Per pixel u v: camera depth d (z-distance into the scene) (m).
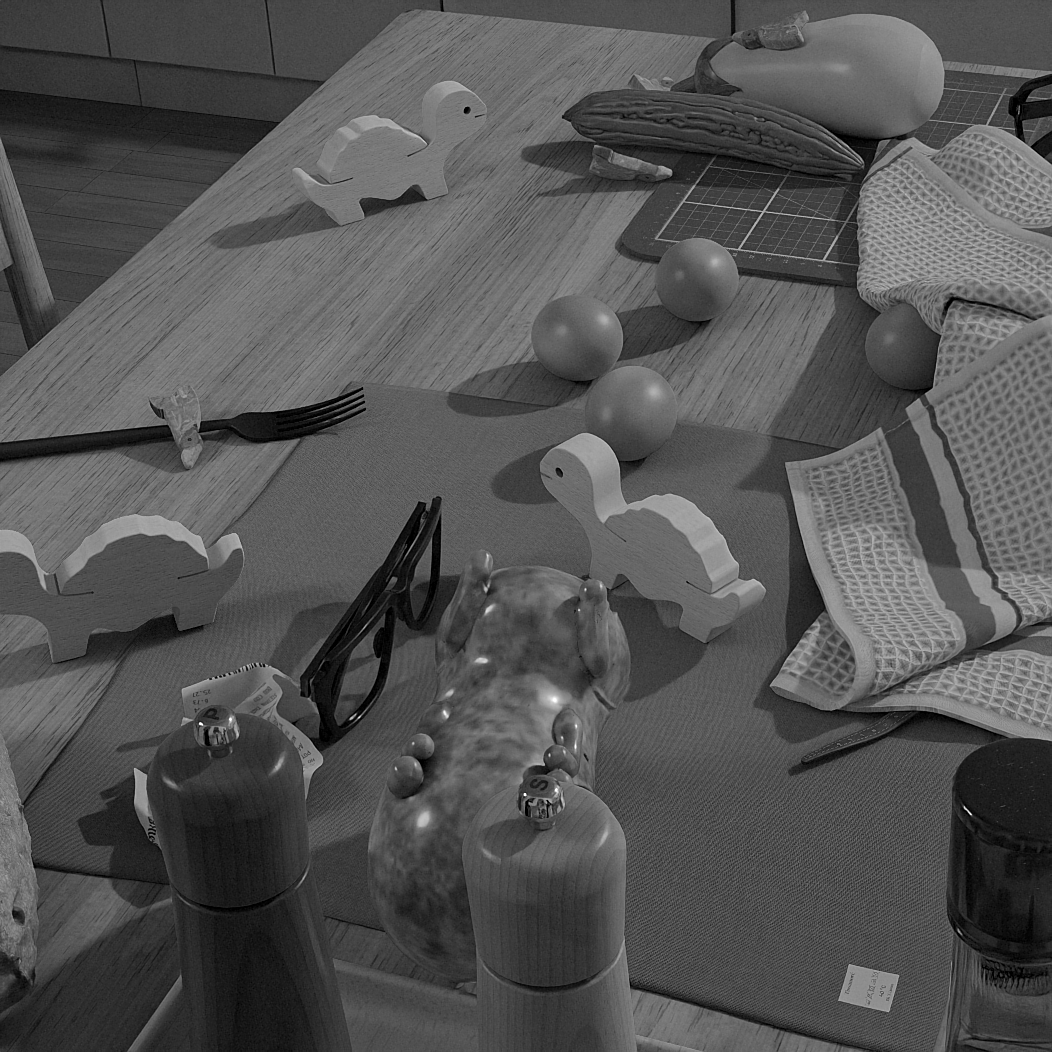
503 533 1.080
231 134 3.266
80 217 3.068
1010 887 0.459
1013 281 1.090
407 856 0.775
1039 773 0.465
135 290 1.305
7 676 1.009
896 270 1.252
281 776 0.683
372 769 0.942
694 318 1.222
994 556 1.027
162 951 0.861
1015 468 1.043
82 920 0.878
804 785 0.920
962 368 1.078
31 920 0.825
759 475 1.110
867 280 1.242
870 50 1.362
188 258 1.335
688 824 0.904
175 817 0.678
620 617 1.020
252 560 1.072
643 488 1.106
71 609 1.002
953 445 1.069
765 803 0.912
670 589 1.002
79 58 3.360
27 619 1.044
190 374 1.222
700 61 1.426
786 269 1.277
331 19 3.092
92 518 1.111
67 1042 0.825
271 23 3.131
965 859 0.464
